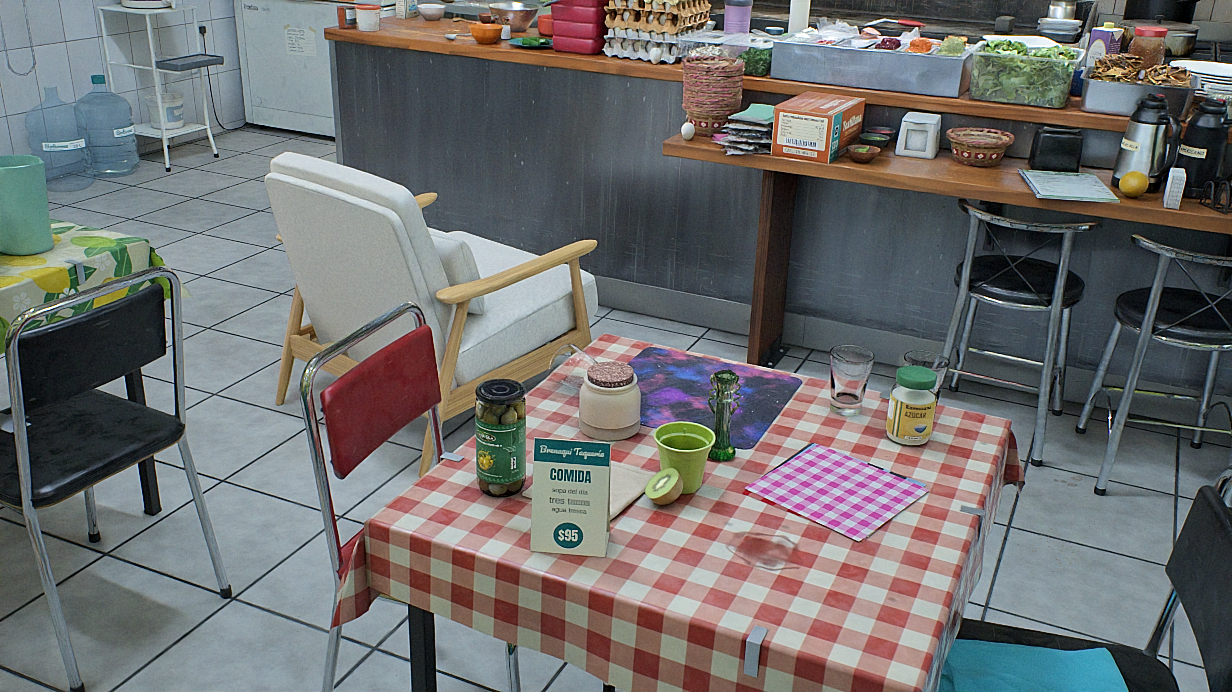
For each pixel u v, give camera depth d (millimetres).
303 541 2930
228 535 2946
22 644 2539
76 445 2426
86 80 5935
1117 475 3382
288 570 2814
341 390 1988
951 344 3447
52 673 2456
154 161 6208
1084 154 3542
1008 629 1955
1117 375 3732
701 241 4199
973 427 1990
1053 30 4969
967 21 5538
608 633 1527
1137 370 3153
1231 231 3091
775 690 1442
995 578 2879
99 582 2751
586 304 3628
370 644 2566
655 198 4217
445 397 3193
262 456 3322
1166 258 3027
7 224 2589
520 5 4720
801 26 4143
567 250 3422
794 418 1999
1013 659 1848
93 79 5758
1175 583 1785
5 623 2604
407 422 2201
